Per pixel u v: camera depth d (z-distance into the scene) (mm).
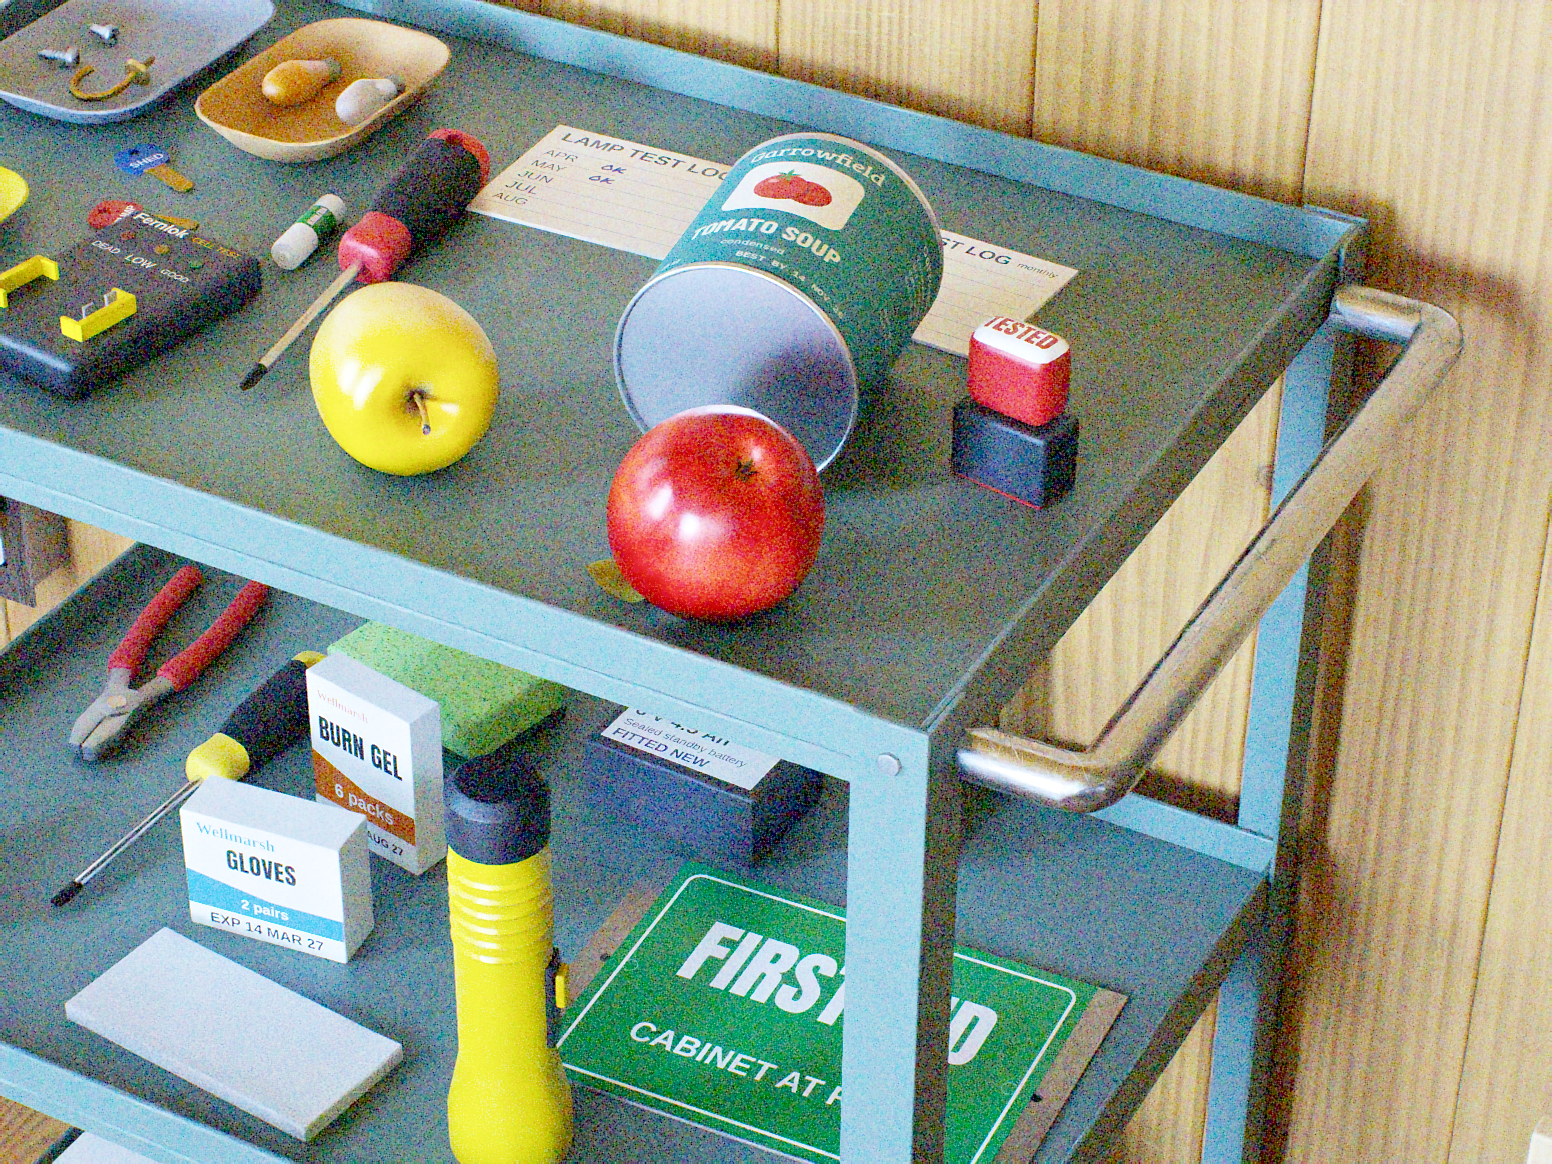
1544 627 1675
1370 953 1827
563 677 1341
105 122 1679
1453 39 1546
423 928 1749
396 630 1901
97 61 1736
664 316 1404
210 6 1777
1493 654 1697
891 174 1461
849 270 1405
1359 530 1699
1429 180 1586
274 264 1582
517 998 1551
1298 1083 1896
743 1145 1626
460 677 1866
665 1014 1695
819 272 1392
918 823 1286
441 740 1854
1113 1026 1695
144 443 1459
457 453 1425
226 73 1736
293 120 1687
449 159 1602
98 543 2149
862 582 1382
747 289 1384
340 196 1634
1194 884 1783
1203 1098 1936
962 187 1647
